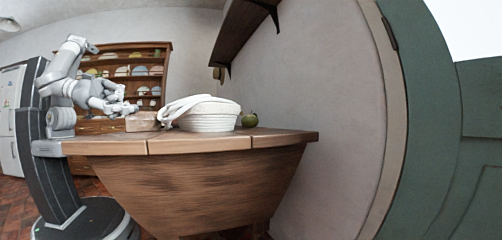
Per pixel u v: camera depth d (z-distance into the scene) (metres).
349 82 0.303
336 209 0.326
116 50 1.426
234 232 0.713
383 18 0.175
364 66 0.259
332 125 0.363
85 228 0.274
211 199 0.273
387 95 0.225
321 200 0.383
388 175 0.219
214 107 0.312
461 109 0.097
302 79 0.462
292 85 0.515
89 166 1.053
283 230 0.563
